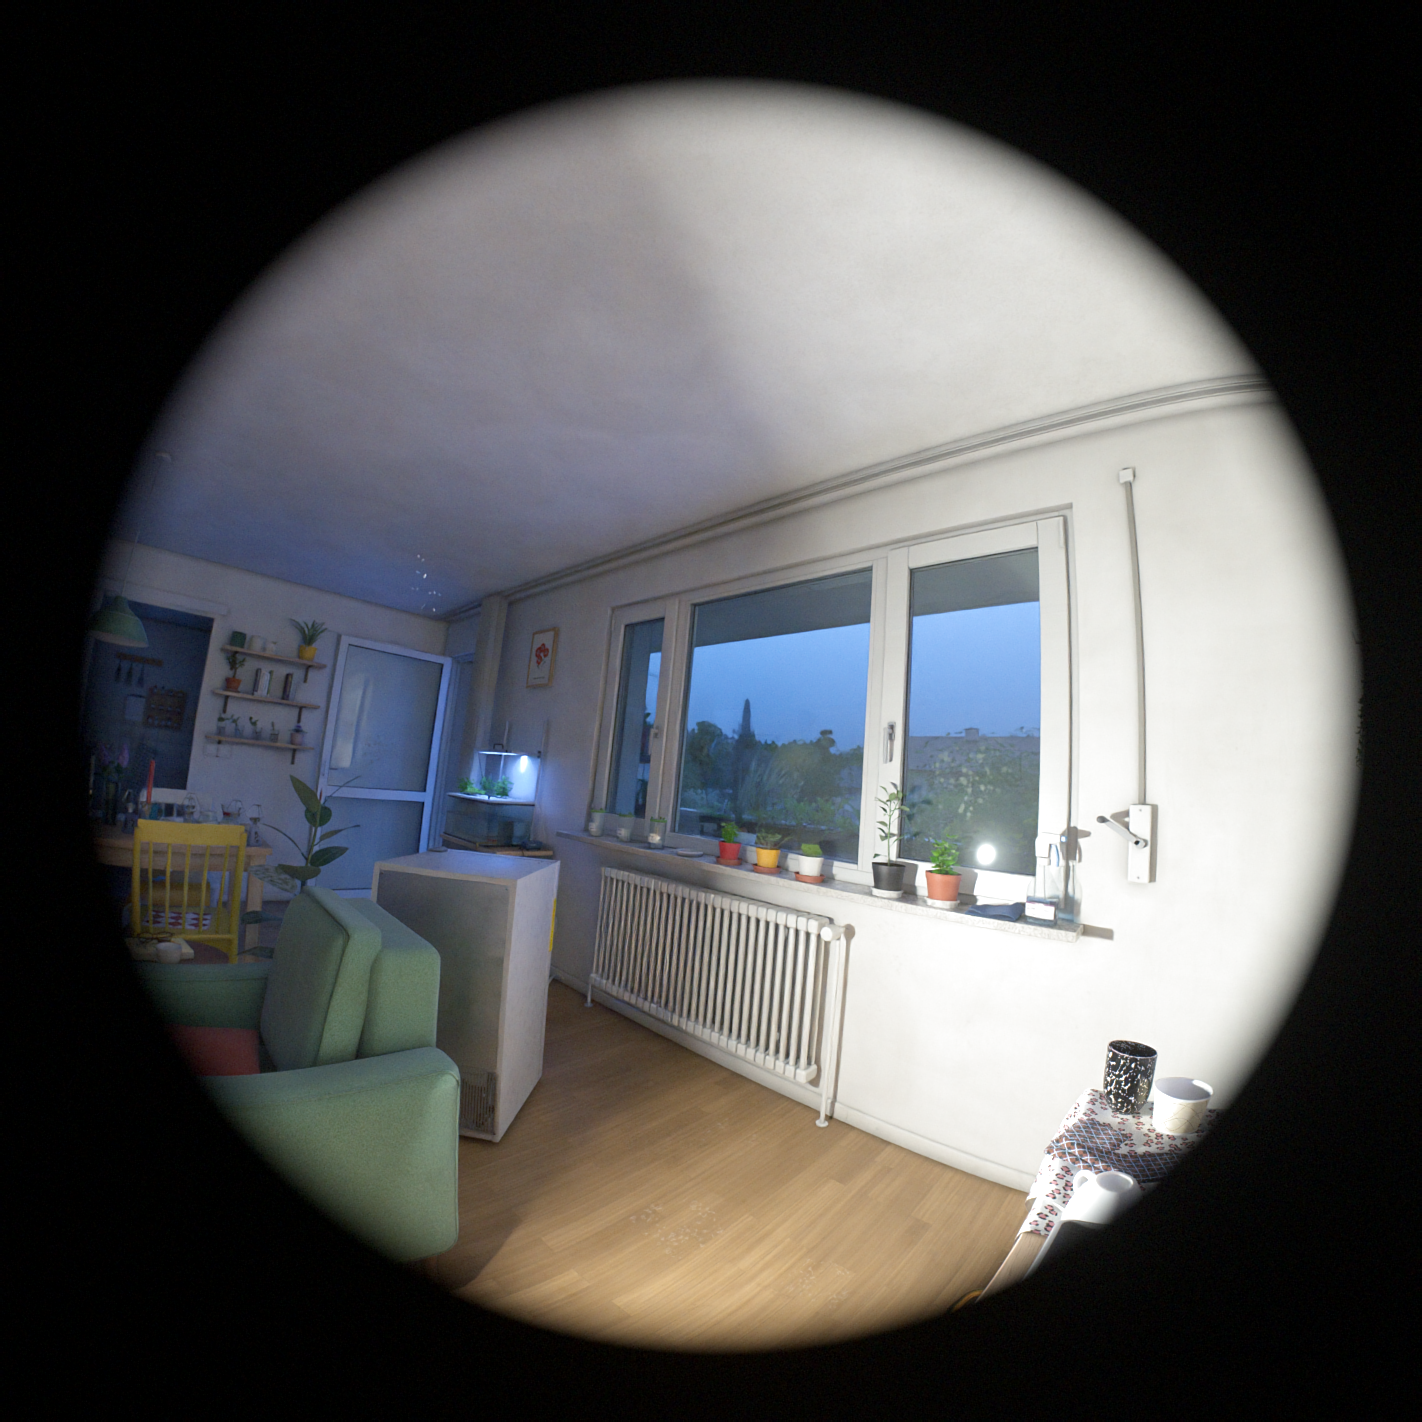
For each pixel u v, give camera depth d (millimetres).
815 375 1616
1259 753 1305
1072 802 1642
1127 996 1421
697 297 1357
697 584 2837
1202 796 1385
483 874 1701
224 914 2037
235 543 3203
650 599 3119
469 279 1308
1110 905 1495
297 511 2741
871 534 2209
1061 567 1738
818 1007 1990
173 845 1874
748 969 2139
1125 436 1626
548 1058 2186
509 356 1607
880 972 1915
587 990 2912
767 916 2114
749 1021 2236
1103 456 1667
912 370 1547
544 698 3644
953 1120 1660
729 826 2356
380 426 1983
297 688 4007
